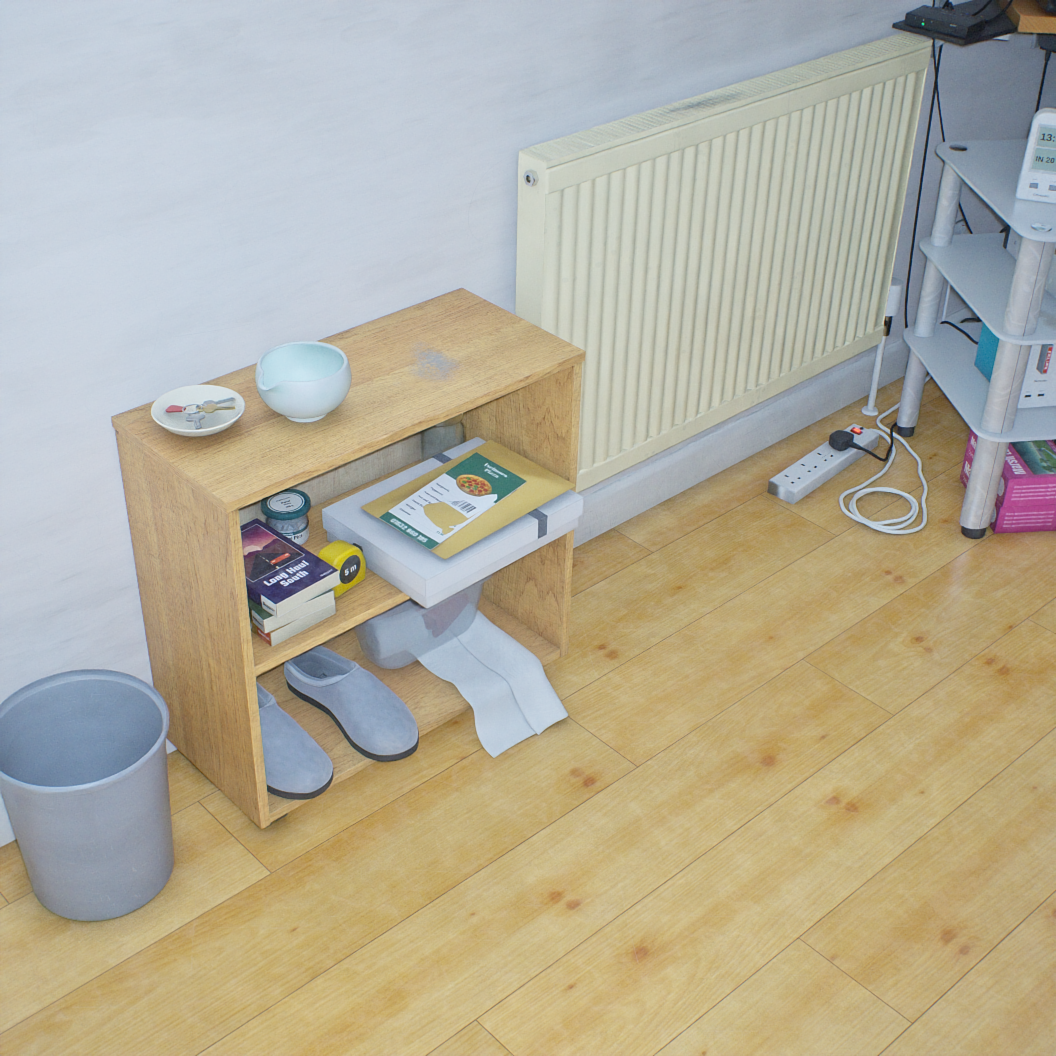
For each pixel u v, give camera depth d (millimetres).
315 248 2124
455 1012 1975
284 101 1981
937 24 2747
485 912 2114
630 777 2341
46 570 2049
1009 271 2870
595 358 2513
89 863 2011
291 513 2192
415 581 2105
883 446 3165
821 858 2211
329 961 2038
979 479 2821
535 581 2459
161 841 2088
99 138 1824
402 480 2286
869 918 2120
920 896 2155
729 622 2665
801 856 2214
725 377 2807
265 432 1976
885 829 2262
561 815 2271
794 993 2012
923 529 2916
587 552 2829
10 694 2098
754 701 2493
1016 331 2646
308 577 2061
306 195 2073
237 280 2056
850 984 2026
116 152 1847
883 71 2714
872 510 2966
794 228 2741
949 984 2029
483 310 2279
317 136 2042
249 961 2035
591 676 2536
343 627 2092
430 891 2143
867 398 3330
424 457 2443
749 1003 1997
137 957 2035
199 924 2084
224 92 1914
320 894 2134
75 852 1995
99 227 1876
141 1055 1909
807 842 2237
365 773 2335
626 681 2528
